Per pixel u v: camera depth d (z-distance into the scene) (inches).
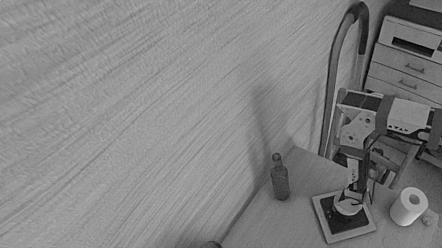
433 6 41.44
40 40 8.99
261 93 23.90
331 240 31.29
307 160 36.59
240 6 15.65
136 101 12.71
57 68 9.56
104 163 12.79
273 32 20.02
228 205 30.37
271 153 34.08
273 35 20.24
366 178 24.61
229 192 29.00
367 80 56.61
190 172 20.65
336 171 35.87
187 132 17.77
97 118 11.39
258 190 36.55
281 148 36.27
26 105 9.33
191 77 15.21
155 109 14.07
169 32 12.46
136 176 15.34
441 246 62.53
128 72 11.64
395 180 40.94
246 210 33.45
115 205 14.80
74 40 9.63
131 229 17.12
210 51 15.40
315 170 35.91
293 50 24.42
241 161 27.88
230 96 19.96
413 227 32.67
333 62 33.61
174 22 12.45
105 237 15.15
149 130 14.48
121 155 13.52
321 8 24.79
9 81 8.82
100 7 9.89
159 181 17.66
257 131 27.51
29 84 9.18
